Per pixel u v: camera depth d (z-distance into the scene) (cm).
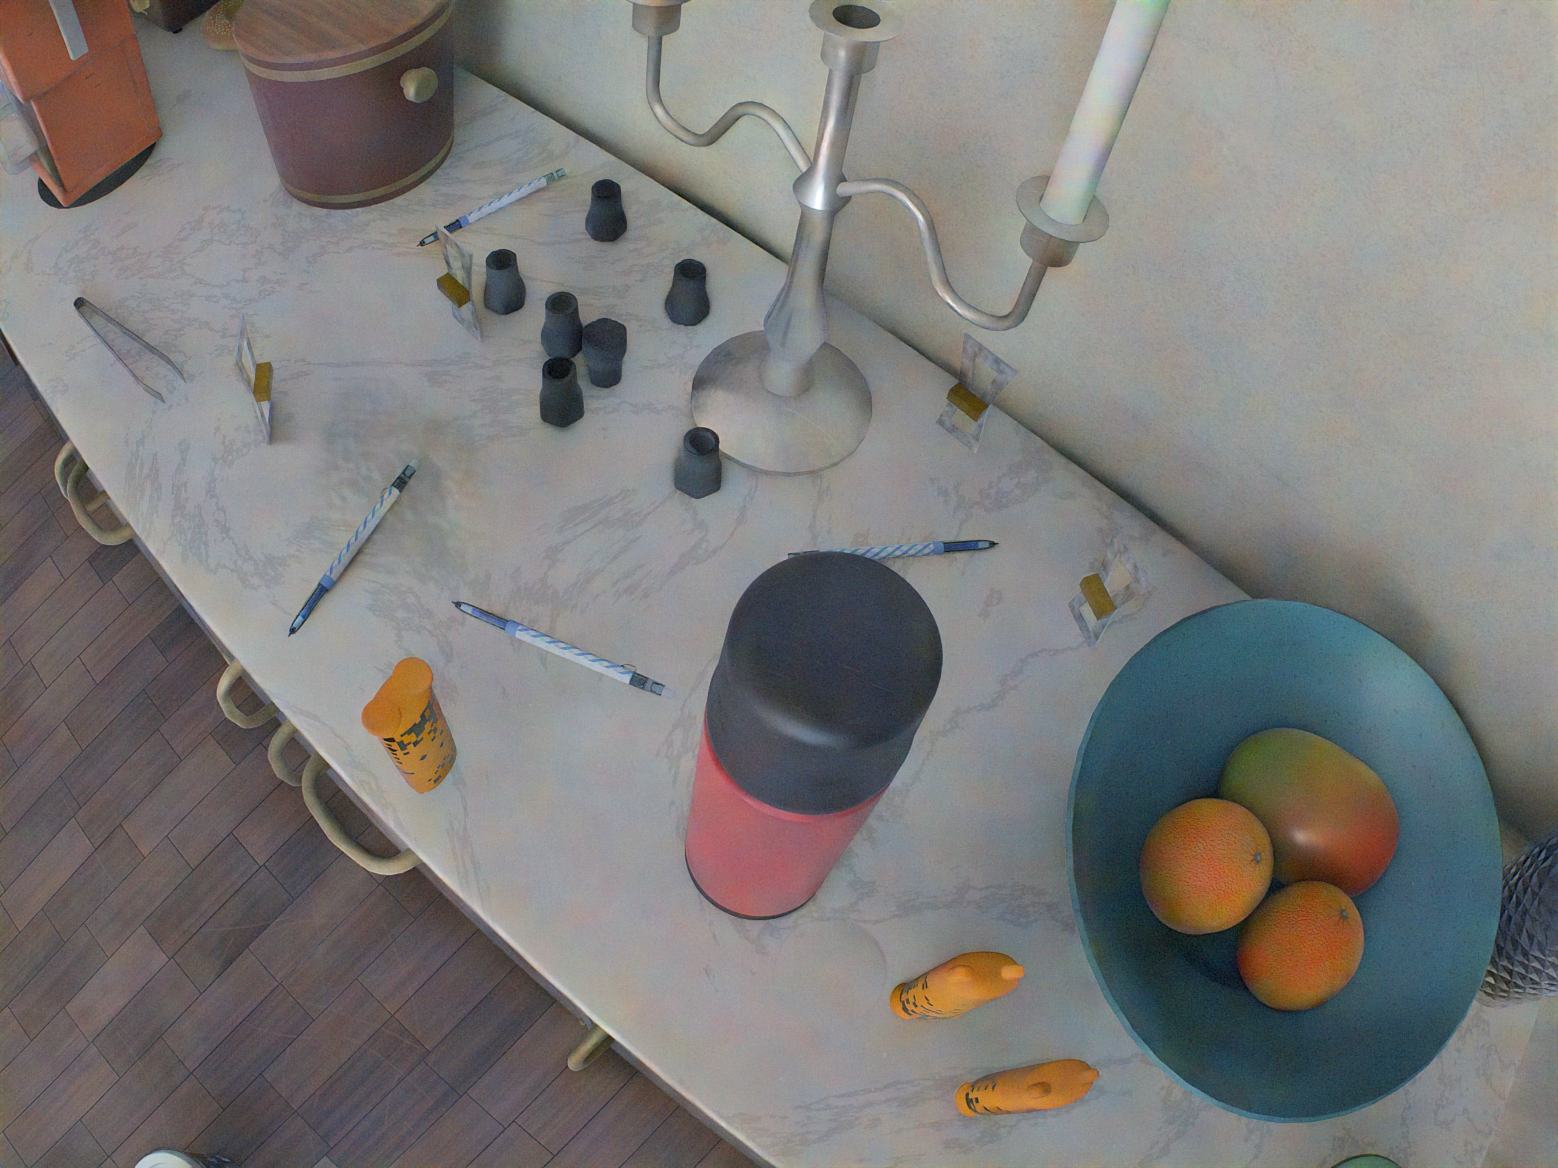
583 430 68.5
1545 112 35.3
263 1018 122.7
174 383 67.2
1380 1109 50.7
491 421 68.1
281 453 65.3
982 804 59.0
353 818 138.8
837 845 42.8
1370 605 63.2
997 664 63.5
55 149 68.5
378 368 69.4
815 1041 51.6
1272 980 49.3
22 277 71.1
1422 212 43.9
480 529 64.2
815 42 63.8
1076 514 69.5
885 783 37.4
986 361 64.5
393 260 74.4
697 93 74.1
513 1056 125.8
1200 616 55.9
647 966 52.7
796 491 68.0
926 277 72.4
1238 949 52.6
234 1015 122.0
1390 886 54.9
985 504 69.1
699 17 68.4
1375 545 60.0
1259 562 68.3
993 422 72.5
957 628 64.4
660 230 78.2
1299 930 49.0
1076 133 41.5
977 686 62.6
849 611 34.0
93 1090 111.4
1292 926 49.4
